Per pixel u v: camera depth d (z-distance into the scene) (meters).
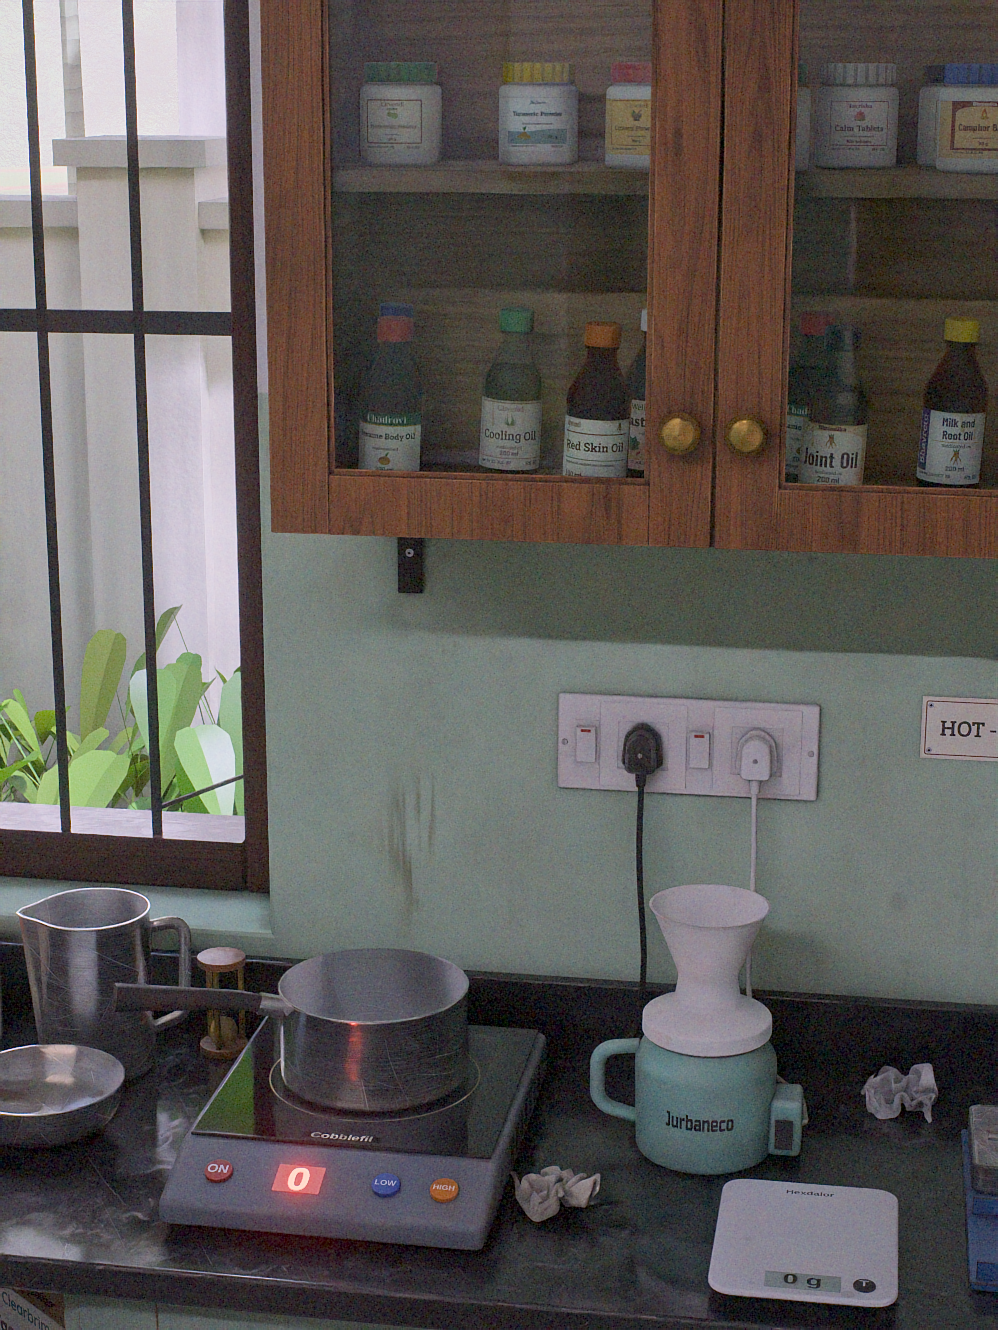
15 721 5.015
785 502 1.823
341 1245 1.894
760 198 1.768
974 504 1.798
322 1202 1.895
